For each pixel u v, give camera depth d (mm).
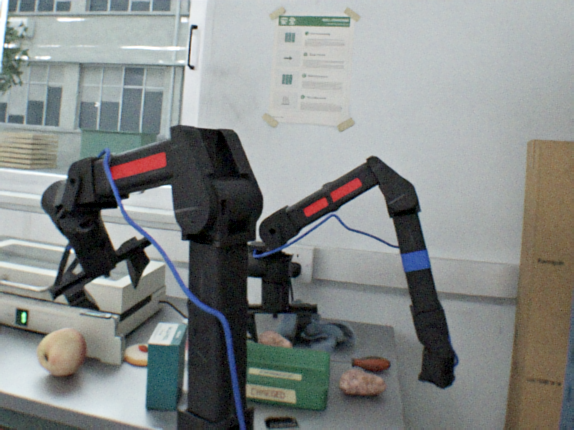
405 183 885
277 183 1267
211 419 480
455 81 1195
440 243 1179
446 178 1186
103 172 631
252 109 1292
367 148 1228
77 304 719
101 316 880
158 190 1409
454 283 1144
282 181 1265
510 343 1133
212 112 1313
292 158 1263
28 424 752
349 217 1226
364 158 1228
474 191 1171
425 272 885
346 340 1070
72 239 679
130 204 1415
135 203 1412
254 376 866
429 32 1213
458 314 1161
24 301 983
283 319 1069
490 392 1134
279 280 940
